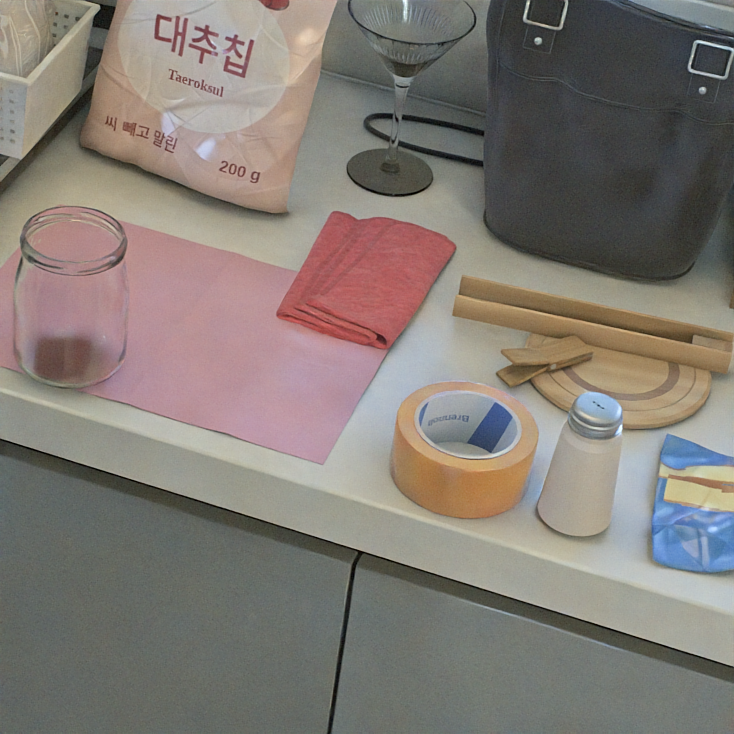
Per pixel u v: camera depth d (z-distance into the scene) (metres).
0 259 1.818
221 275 1.832
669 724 1.674
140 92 1.902
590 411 1.560
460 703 1.735
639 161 1.827
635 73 1.809
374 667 1.743
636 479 1.678
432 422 1.668
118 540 1.757
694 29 1.799
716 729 1.661
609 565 1.593
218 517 1.715
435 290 1.854
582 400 1.570
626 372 1.772
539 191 1.866
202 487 1.666
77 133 1.992
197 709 1.840
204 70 1.873
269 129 1.863
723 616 1.570
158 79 1.892
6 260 1.817
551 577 1.602
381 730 1.782
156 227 1.883
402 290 1.821
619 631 1.692
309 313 1.778
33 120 1.862
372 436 1.684
